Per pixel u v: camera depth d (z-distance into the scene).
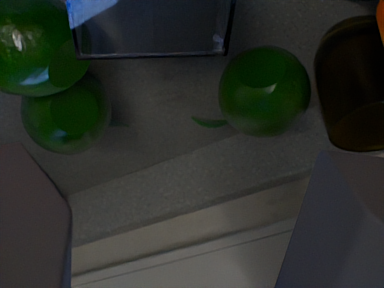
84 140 0.427
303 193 0.532
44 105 0.405
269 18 0.424
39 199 0.069
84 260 0.650
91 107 0.419
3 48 0.341
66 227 0.063
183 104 0.519
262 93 0.401
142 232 0.620
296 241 0.107
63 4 0.365
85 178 0.639
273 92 0.400
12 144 0.085
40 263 0.057
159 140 0.575
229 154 0.570
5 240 0.060
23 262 0.057
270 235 0.483
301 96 0.410
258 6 0.412
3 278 0.054
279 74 0.401
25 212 0.066
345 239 0.082
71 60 0.363
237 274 0.486
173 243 0.591
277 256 0.472
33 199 0.069
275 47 0.420
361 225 0.077
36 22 0.343
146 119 0.538
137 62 0.461
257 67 0.411
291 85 0.402
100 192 0.648
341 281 0.082
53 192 0.071
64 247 0.060
